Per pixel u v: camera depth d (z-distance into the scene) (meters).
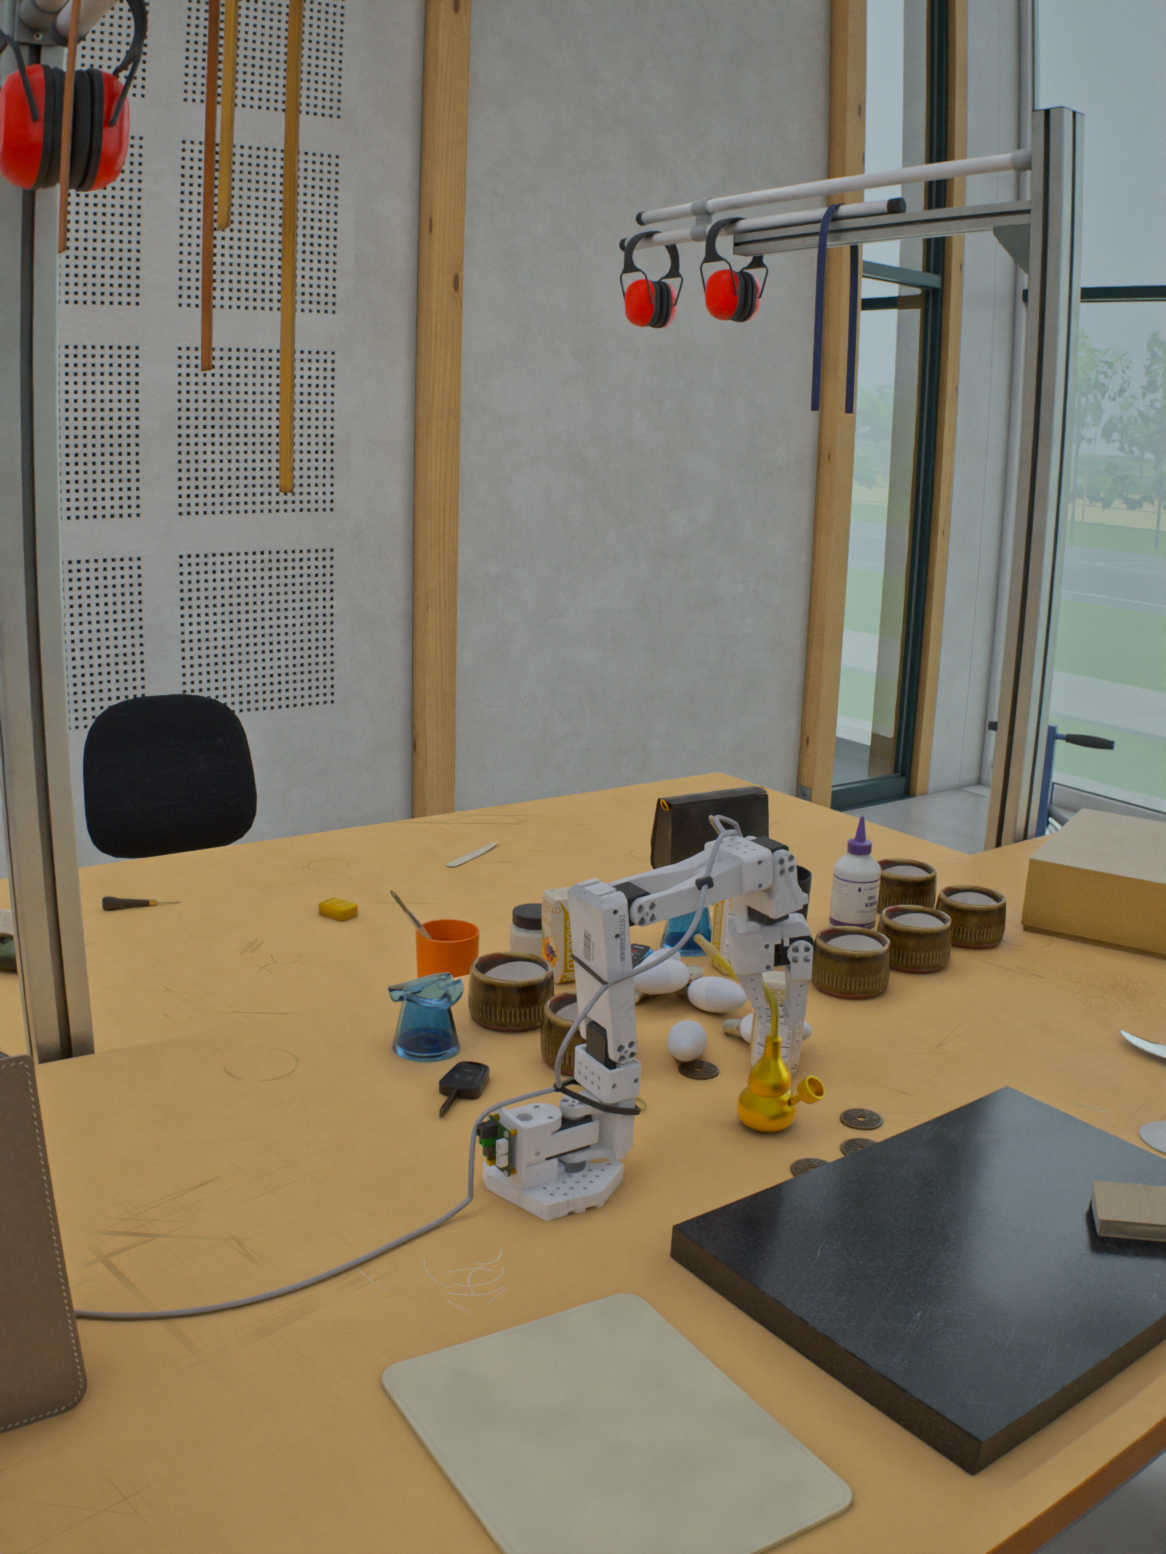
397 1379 0.800
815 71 4.573
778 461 4.863
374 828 2.495
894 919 1.563
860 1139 1.123
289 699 3.974
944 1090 1.215
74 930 1.229
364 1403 0.780
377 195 3.763
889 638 5.754
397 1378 0.801
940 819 5.386
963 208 1.977
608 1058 1.028
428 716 4.149
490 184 3.959
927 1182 1.000
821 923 1.660
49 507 1.132
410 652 4.172
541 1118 1.014
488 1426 0.759
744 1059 1.282
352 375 3.855
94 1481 0.689
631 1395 0.790
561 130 4.052
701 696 4.893
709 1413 0.773
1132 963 1.527
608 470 4.444
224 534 3.745
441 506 4.014
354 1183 1.041
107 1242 0.936
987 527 5.630
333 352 3.816
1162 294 4.828
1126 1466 0.732
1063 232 1.826
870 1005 1.411
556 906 1.433
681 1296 0.903
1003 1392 0.748
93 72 0.928
